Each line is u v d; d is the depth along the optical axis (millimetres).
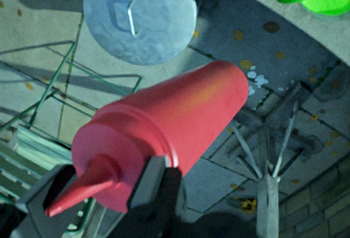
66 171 110
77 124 1646
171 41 798
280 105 1205
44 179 100
